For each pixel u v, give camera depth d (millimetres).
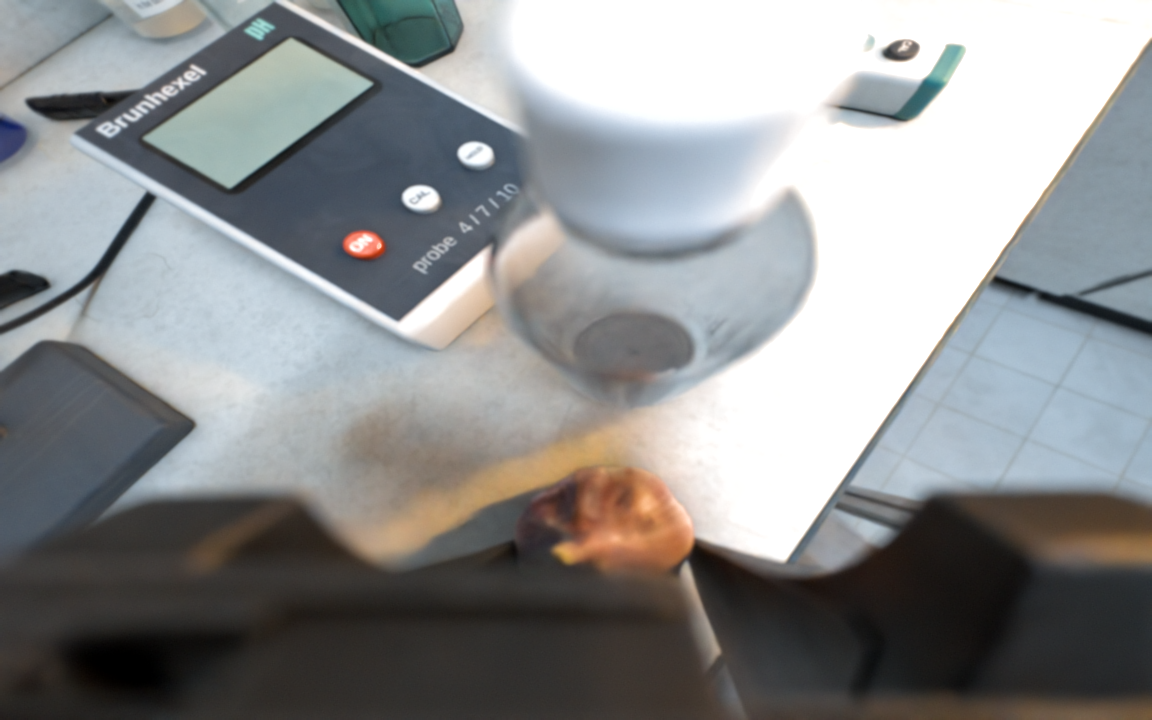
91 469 153
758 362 153
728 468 142
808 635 58
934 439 925
